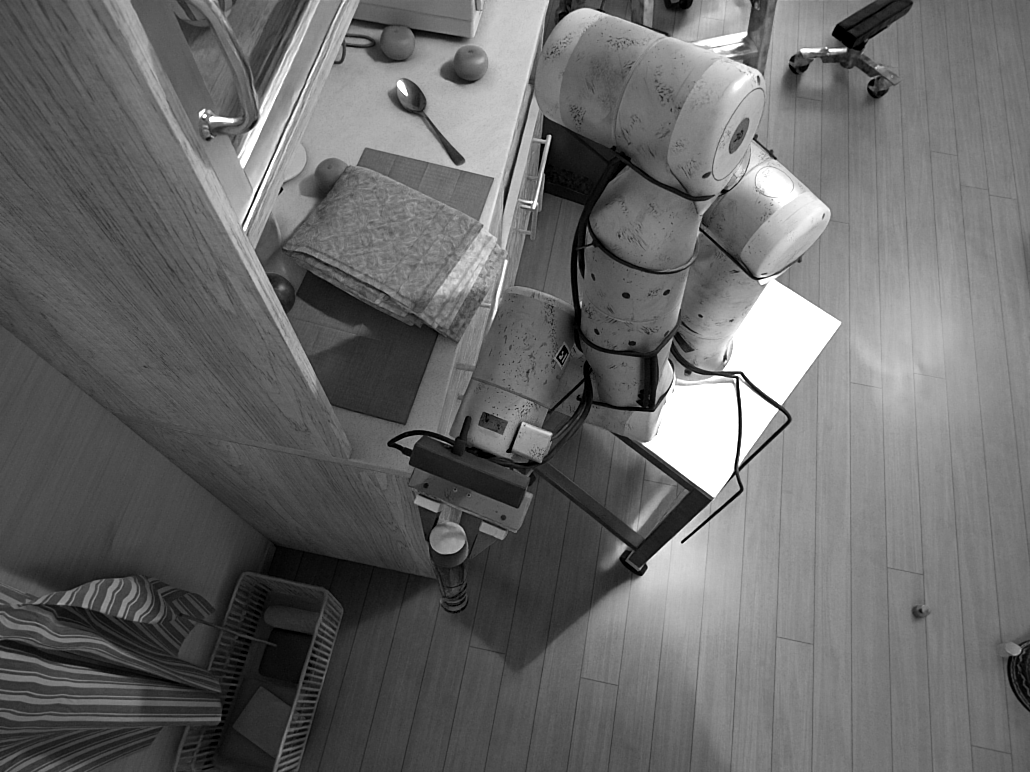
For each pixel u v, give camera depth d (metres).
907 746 1.661
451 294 1.068
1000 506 1.910
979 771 1.643
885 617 1.781
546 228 2.254
